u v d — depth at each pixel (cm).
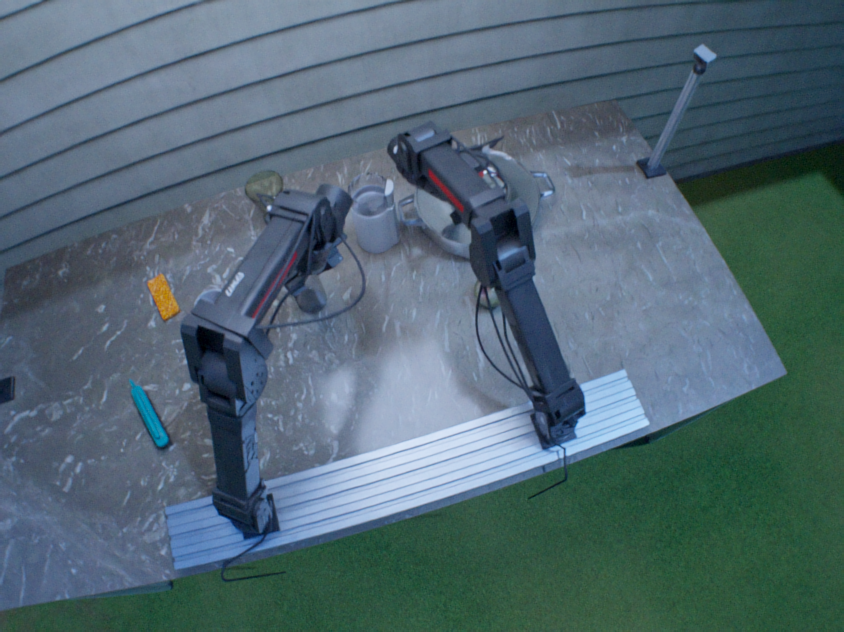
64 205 115.7
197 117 109.9
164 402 99.3
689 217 115.7
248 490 72.1
